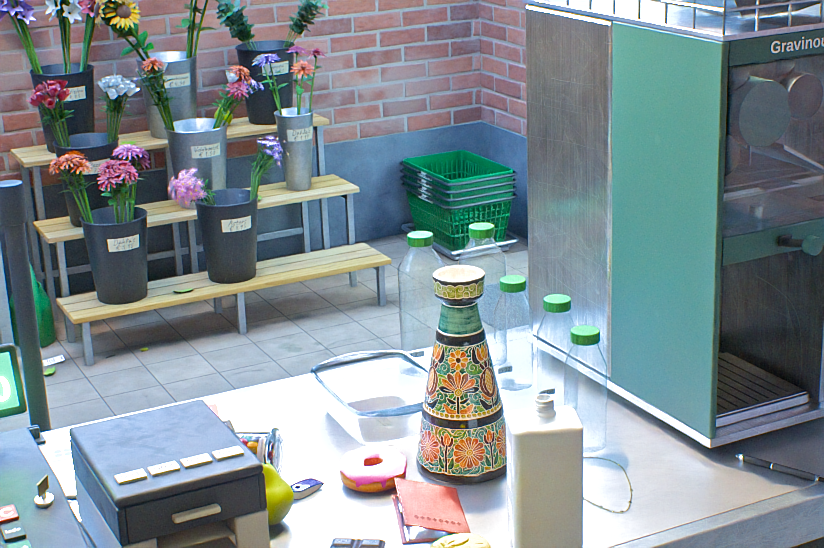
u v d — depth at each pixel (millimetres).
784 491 1975
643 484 2012
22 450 1813
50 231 4992
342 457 2061
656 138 2053
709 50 1908
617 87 2119
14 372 1790
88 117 5161
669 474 2038
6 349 1788
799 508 1948
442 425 2021
